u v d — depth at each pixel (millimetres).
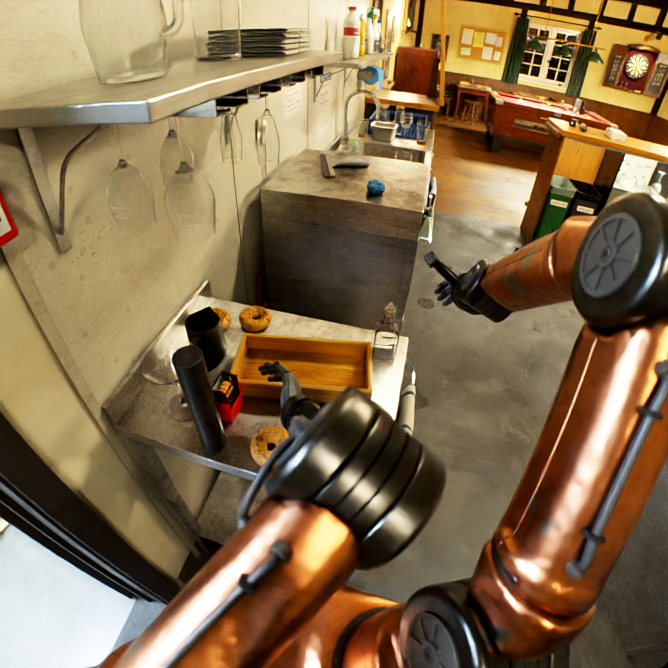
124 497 834
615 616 1128
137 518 899
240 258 1262
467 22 6513
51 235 527
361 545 206
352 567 205
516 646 210
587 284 235
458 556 1349
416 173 1367
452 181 4419
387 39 3375
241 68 475
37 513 575
